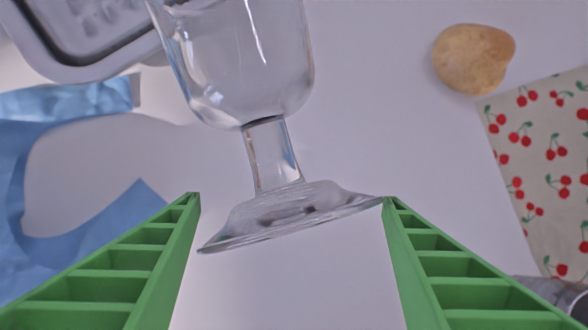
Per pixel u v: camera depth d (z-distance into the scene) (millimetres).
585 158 524
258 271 489
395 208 143
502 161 525
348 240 501
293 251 495
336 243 499
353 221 504
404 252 122
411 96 532
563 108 540
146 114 509
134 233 126
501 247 510
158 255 118
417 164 519
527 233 513
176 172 501
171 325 475
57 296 105
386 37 542
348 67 533
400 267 126
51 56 456
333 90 527
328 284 492
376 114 526
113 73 442
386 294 494
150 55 488
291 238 497
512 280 108
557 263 509
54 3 483
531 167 526
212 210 497
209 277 485
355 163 515
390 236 139
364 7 546
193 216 142
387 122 525
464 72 491
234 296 484
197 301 481
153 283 104
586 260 501
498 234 512
